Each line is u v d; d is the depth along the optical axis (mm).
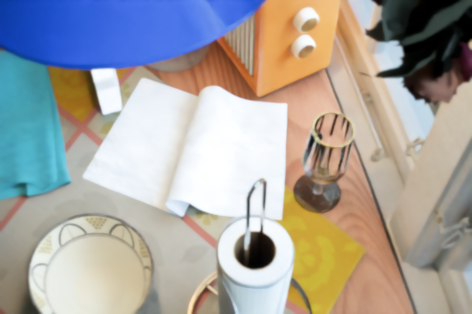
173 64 1055
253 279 624
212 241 901
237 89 1030
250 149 971
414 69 396
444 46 410
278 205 923
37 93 1014
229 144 970
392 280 872
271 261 685
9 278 870
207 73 1046
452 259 836
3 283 866
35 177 938
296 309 848
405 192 844
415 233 834
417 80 441
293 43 936
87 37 454
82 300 840
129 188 938
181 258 888
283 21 888
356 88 1009
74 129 993
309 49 941
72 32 455
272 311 698
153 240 902
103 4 453
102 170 952
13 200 931
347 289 866
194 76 1043
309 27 897
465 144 646
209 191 927
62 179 937
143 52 457
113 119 1001
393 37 443
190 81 1038
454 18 368
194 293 845
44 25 457
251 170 952
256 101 1019
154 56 458
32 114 993
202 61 1058
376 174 975
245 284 623
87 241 857
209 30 467
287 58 965
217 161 946
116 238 852
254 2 483
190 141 941
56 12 456
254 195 931
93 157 968
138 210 924
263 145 976
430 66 437
